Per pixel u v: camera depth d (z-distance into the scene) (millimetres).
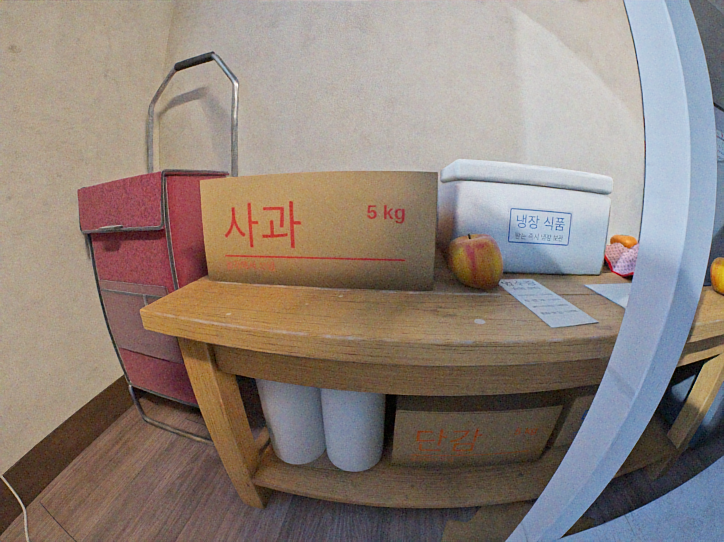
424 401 408
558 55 543
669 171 104
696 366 355
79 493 279
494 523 363
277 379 321
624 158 581
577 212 389
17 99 229
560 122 592
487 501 333
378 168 684
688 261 100
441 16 563
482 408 381
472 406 388
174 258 450
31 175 319
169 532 299
